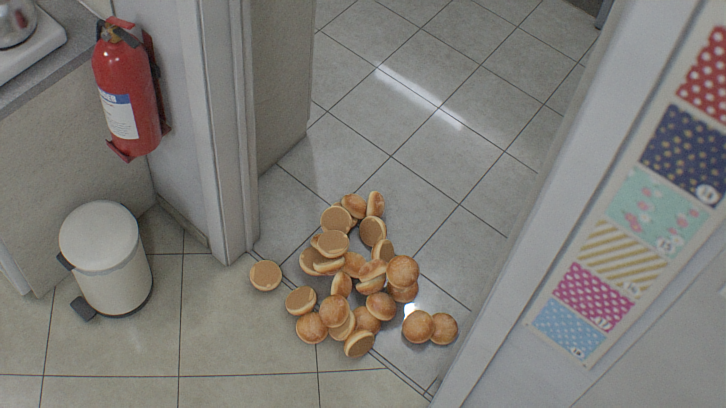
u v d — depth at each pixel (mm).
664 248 1051
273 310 2443
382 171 2842
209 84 1843
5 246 2176
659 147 959
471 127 2999
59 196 2231
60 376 2247
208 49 1759
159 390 2236
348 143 2928
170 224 2654
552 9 3499
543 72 3217
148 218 2667
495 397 1729
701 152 912
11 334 2331
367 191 2779
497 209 2736
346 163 2863
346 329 2321
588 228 1151
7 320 2364
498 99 3104
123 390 2229
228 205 2288
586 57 3289
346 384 2274
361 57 3247
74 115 2096
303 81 2673
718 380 1129
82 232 2184
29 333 2339
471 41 3333
